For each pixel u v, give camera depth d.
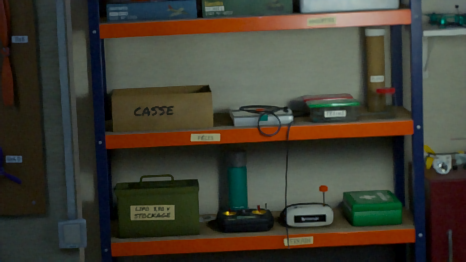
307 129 4.573
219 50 4.942
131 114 4.612
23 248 3.619
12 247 3.619
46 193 3.597
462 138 4.781
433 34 4.596
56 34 3.532
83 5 4.915
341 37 4.937
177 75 4.956
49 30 3.530
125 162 5.004
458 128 4.990
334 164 5.009
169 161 5.004
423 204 4.613
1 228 3.611
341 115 4.602
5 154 3.548
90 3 4.504
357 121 4.599
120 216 4.676
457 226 4.625
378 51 4.781
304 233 4.633
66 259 3.624
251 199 5.028
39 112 3.531
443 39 4.939
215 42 4.938
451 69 4.956
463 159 4.873
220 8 4.568
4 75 3.465
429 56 4.860
